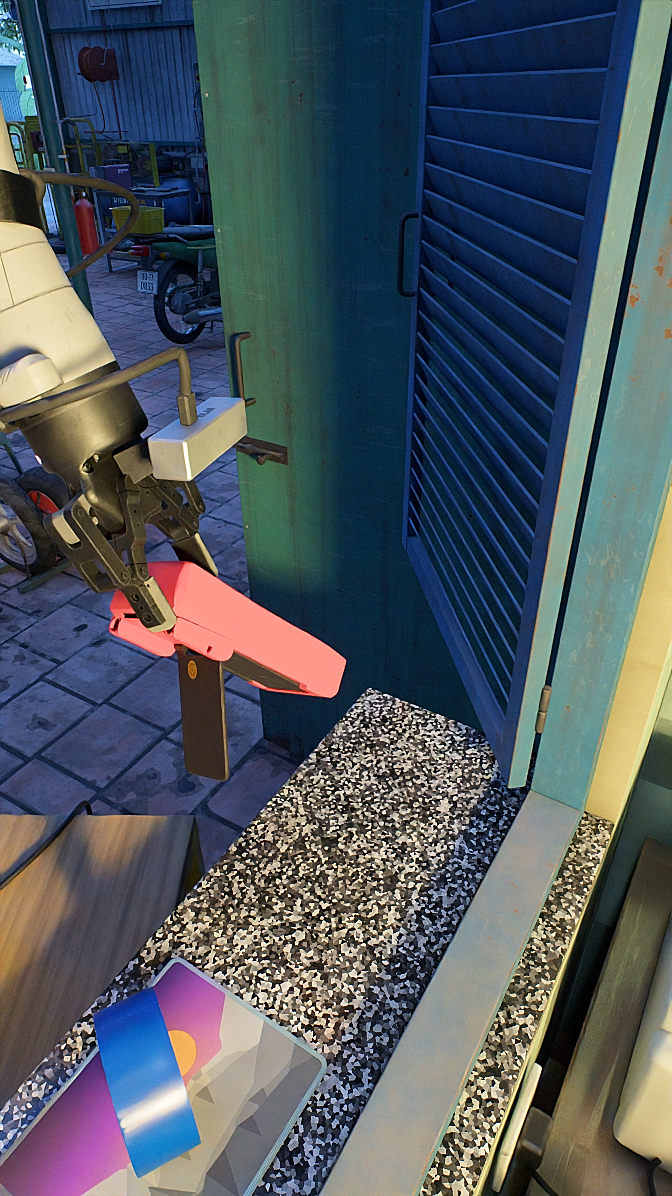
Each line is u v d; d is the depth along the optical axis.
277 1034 0.662
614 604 0.682
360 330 1.397
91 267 8.331
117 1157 0.588
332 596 1.793
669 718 0.980
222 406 0.481
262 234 1.415
